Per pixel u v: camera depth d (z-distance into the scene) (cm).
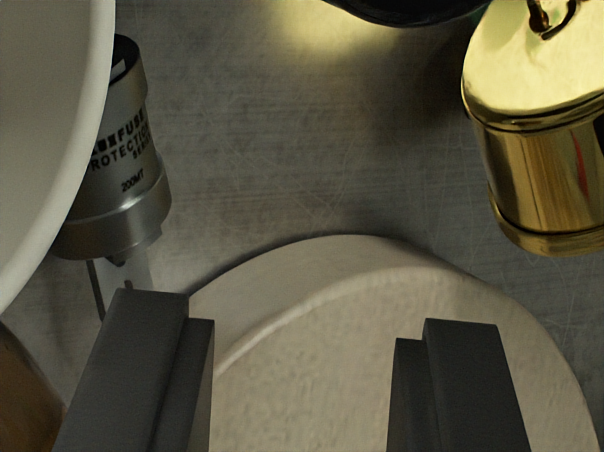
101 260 35.4
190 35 37.5
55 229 22.1
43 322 36.8
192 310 38.4
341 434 39.3
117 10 36.2
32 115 22.6
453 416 9.9
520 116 37.9
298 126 40.0
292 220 40.5
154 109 37.3
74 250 34.2
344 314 38.5
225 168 38.9
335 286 38.3
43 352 37.0
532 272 46.2
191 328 11.4
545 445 43.9
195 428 10.2
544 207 39.0
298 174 40.3
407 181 42.5
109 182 33.8
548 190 38.6
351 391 39.2
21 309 36.4
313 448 38.9
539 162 38.2
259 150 39.4
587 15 39.5
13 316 36.3
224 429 37.1
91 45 21.9
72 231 34.0
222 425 37.0
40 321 36.8
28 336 36.7
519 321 42.2
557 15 40.0
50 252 34.7
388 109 41.6
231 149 38.9
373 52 40.9
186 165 38.2
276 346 37.5
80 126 22.0
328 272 38.9
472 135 43.6
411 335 40.0
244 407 37.3
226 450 37.3
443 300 40.4
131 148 33.9
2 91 23.2
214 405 36.8
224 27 38.0
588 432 44.9
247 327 37.3
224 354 36.8
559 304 47.2
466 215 44.1
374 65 41.0
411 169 42.5
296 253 39.8
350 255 39.9
